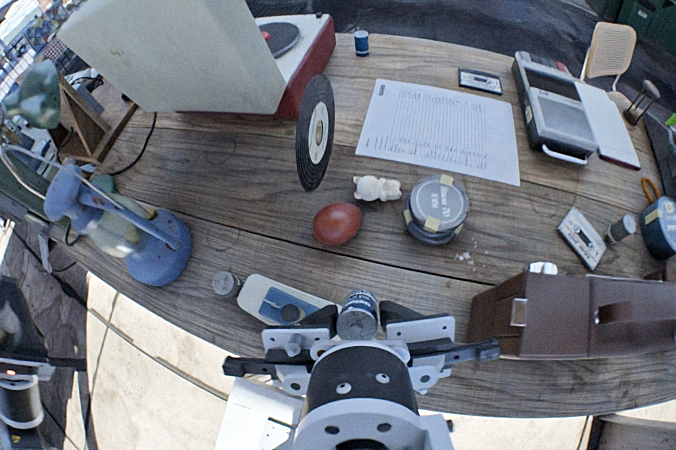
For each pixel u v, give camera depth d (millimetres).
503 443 741
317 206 456
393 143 488
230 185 499
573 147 391
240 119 571
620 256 329
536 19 1885
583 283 195
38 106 307
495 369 310
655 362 224
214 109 458
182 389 1012
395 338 160
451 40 1765
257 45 333
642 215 340
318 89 364
